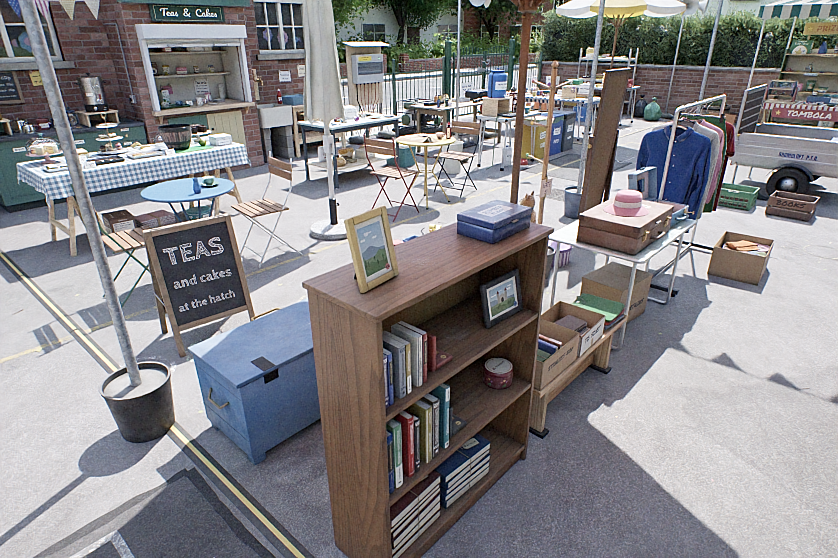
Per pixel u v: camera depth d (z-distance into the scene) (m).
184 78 7.236
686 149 3.580
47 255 4.674
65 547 2.003
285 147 8.221
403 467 1.751
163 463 2.395
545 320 2.604
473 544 2.007
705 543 2.005
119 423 2.461
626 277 3.481
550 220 5.479
